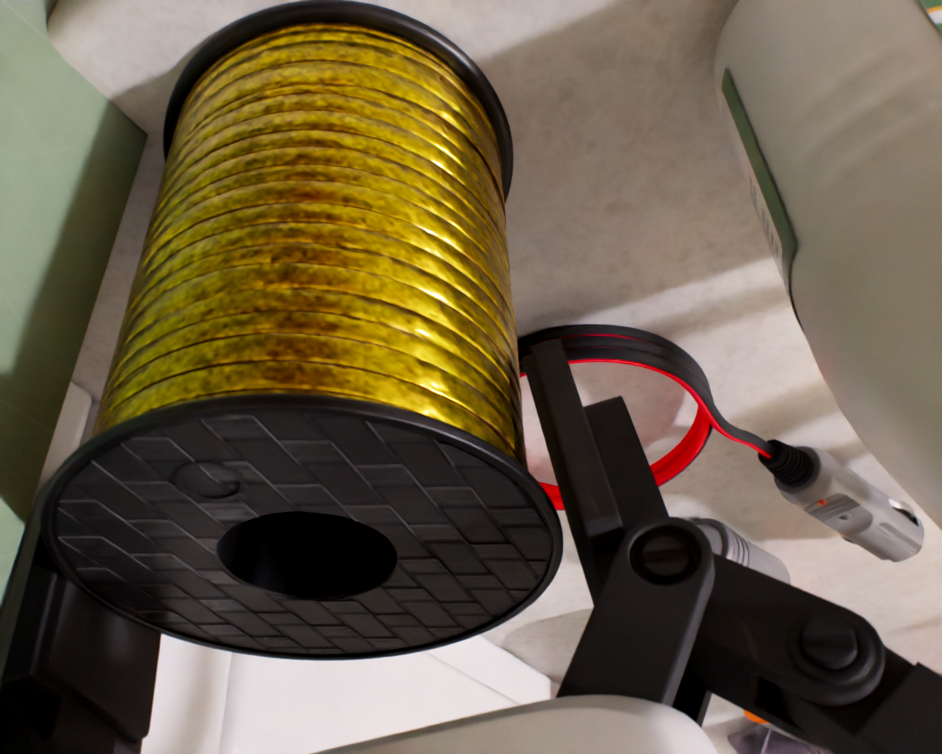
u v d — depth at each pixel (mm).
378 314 124
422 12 171
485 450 114
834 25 141
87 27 173
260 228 133
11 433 135
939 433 112
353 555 153
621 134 193
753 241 217
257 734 237
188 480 120
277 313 121
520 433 138
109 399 129
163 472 118
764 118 148
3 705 130
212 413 107
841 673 102
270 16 168
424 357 123
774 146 144
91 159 174
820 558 349
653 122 190
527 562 139
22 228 152
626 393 265
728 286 229
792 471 273
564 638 411
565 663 435
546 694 436
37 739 127
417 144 152
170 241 142
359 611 153
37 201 158
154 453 114
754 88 153
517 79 182
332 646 166
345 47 163
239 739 231
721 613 111
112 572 141
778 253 143
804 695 104
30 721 131
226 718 233
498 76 181
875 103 128
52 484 119
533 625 399
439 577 143
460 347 130
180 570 141
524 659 431
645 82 183
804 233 132
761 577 113
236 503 125
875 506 287
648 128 191
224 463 116
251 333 119
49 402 143
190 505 125
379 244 133
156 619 155
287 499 124
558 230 214
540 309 236
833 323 125
